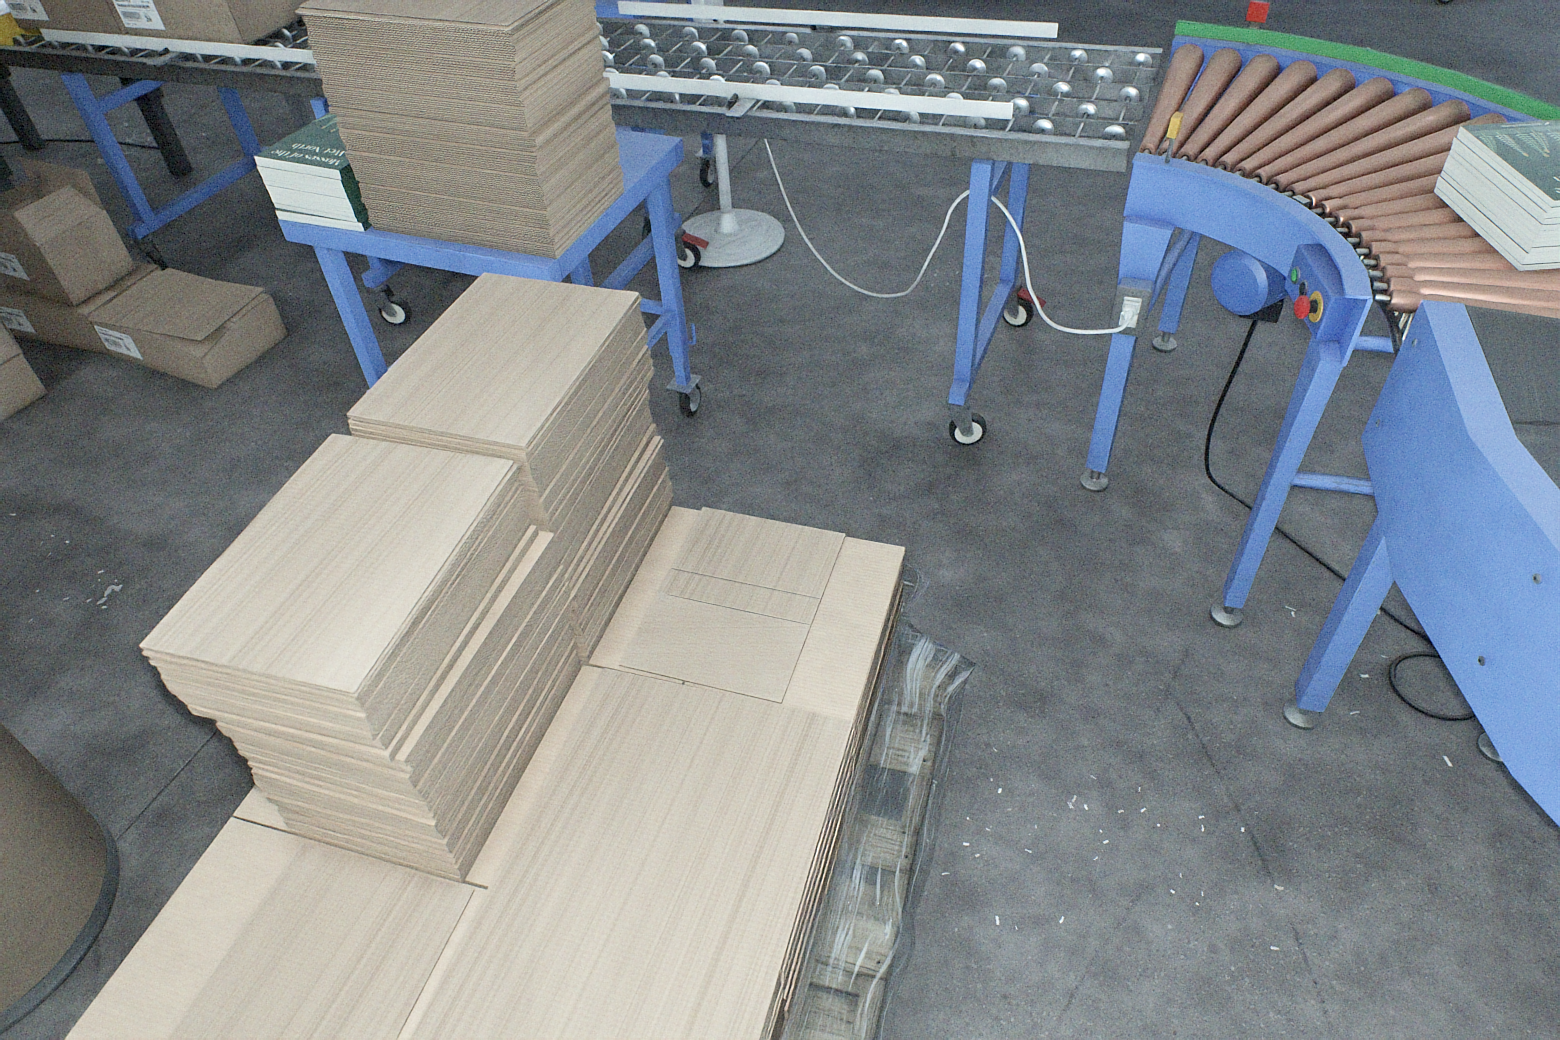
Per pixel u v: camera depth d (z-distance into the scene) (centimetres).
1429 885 185.3
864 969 166.6
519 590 143.4
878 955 168.1
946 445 278.4
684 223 369.7
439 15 175.6
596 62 197.9
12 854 170.6
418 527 132.9
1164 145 209.2
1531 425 139.9
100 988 182.5
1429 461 150.8
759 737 161.9
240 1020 134.1
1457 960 175.7
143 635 242.0
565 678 168.4
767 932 139.5
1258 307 211.0
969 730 213.1
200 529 267.5
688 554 191.5
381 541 131.2
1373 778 201.1
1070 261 343.3
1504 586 133.1
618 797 155.4
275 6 307.0
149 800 209.7
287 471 282.8
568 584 157.7
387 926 142.5
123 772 214.8
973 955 179.9
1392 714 211.4
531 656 150.9
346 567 128.2
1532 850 189.1
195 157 433.6
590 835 151.0
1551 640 125.1
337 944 141.0
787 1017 148.6
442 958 139.3
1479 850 189.6
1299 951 177.9
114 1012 136.0
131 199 346.1
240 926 143.8
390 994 135.8
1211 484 262.9
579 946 139.2
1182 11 505.6
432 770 130.7
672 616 180.7
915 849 183.0
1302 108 219.3
